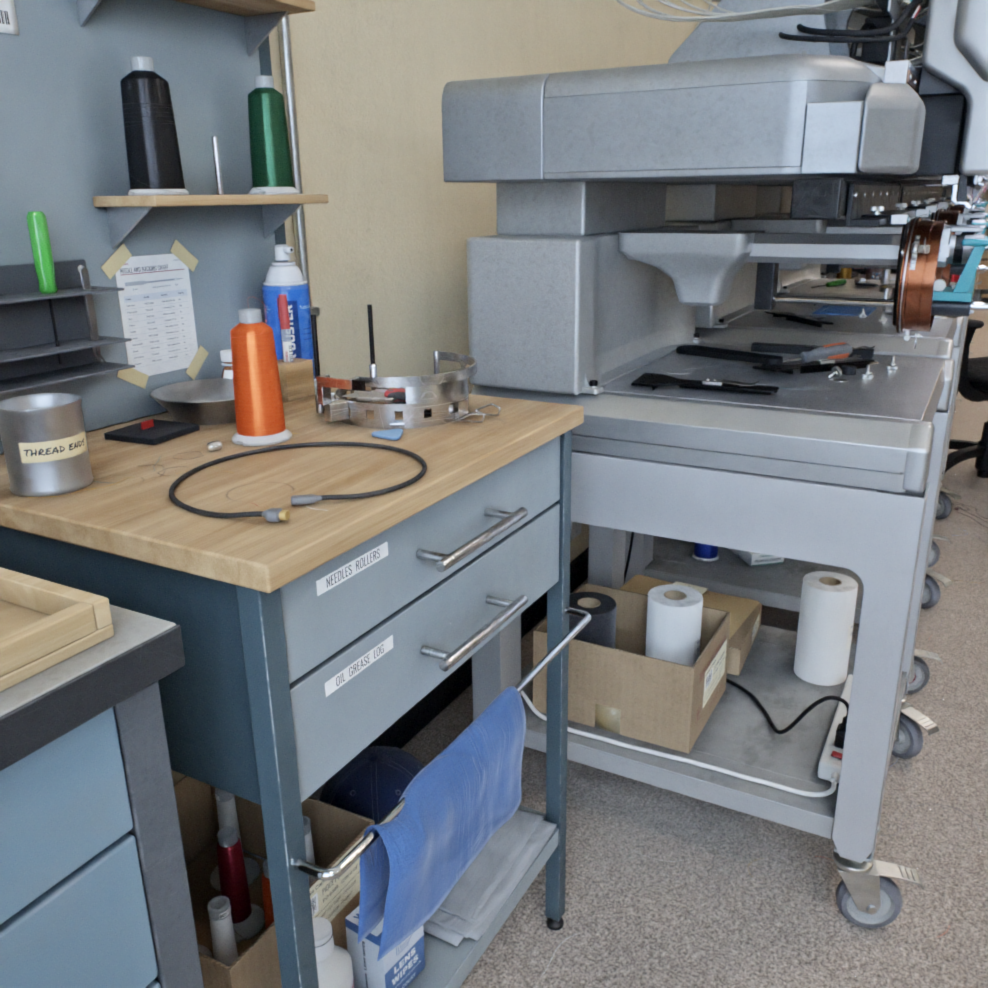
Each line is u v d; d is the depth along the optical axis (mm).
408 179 1660
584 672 1594
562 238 1321
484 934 1181
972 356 6383
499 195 1459
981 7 1143
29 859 563
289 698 748
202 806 1309
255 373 989
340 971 965
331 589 786
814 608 1709
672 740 1547
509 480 1064
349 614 815
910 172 1127
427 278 1762
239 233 1252
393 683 899
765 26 1286
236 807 1304
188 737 838
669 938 1422
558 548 1225
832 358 1607
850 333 1947
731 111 1106
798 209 1104
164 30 1097
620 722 1588
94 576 837
